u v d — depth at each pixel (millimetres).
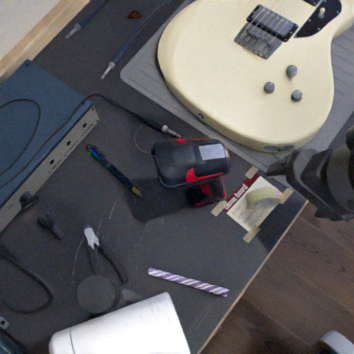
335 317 1605
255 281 1661
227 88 946
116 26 1071
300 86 939
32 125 914
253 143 923
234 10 1008
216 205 918
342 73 994
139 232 909
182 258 887
